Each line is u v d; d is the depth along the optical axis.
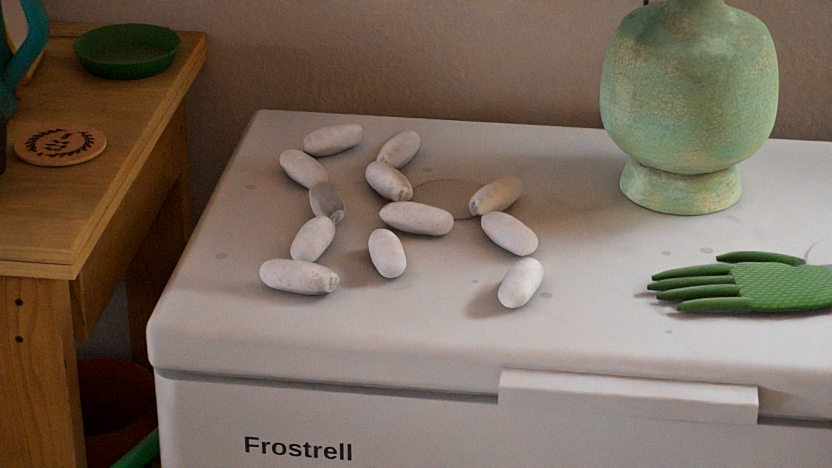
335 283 1.729
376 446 1.725
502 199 1.875
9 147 1.916
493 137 2.063
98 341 2.472
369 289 1.747
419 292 1.742
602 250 1.821
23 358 1.819
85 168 1.871
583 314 1.707
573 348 1.653
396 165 1.965
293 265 1.727
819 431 1.652
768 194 1.937
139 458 2.073
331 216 1.842
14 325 1.801
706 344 1.659
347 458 1.736
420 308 1.715
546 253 1.815
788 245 1.833
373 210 1.897
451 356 1.660
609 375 1.645
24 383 1.834
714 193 1.890
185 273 1.773
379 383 1.687
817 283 1.728
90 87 2.062
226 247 1.822
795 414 1.644
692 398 1.612
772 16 2.121
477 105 2.226
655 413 1.621
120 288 2.425
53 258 1.721
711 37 1.804
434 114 2.239
